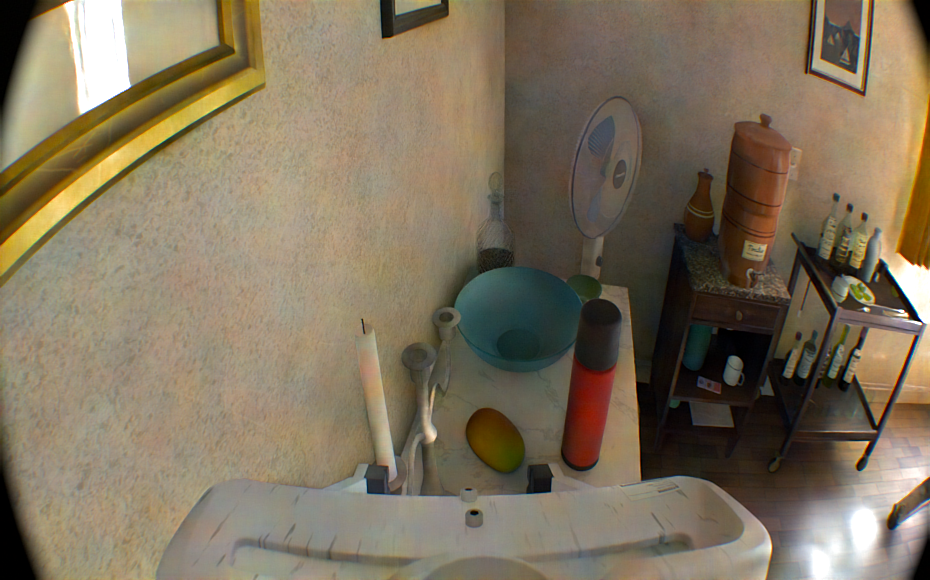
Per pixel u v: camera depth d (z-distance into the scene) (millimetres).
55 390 179
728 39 1454
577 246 2017
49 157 152
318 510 136
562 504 146
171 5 236
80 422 200
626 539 123
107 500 220
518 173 1939
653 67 1599
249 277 397
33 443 157
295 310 485
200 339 332
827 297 1380
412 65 769
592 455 772
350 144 579
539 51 1692
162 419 285
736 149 1312
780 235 1719
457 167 1154
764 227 1312
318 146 500
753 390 1629
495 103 1614
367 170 641
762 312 1466
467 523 135
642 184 1818
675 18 1488
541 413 902
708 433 1763
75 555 180
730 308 1498
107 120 194
